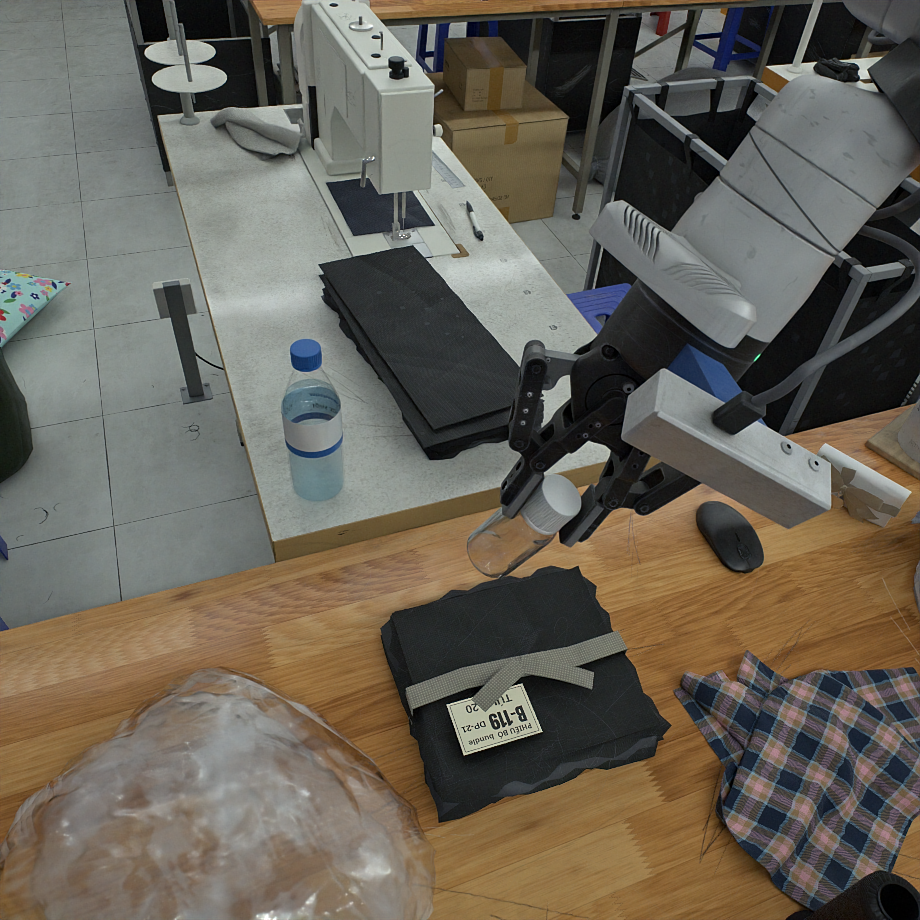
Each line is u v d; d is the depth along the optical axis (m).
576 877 0.678
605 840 0.700
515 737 0.710
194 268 2.628
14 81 3.578
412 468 1.002
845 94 0.341
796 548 0.951
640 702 0.749
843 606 0.896
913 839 0.718
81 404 2.140
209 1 3.410
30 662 0.783
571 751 0.709
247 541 1.854
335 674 0.796
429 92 1.177
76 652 0.794
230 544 1.844
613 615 0.867
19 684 0.767
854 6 0.348
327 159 1.519
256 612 0.840
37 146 3.157
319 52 1.412
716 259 0.373
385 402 1.086
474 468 1.009
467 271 1.330
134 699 0.764
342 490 0.969
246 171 1.525
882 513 0.959
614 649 0.788
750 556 0.920
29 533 1.829
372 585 0.874
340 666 0.802
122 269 2.597
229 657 0.801
